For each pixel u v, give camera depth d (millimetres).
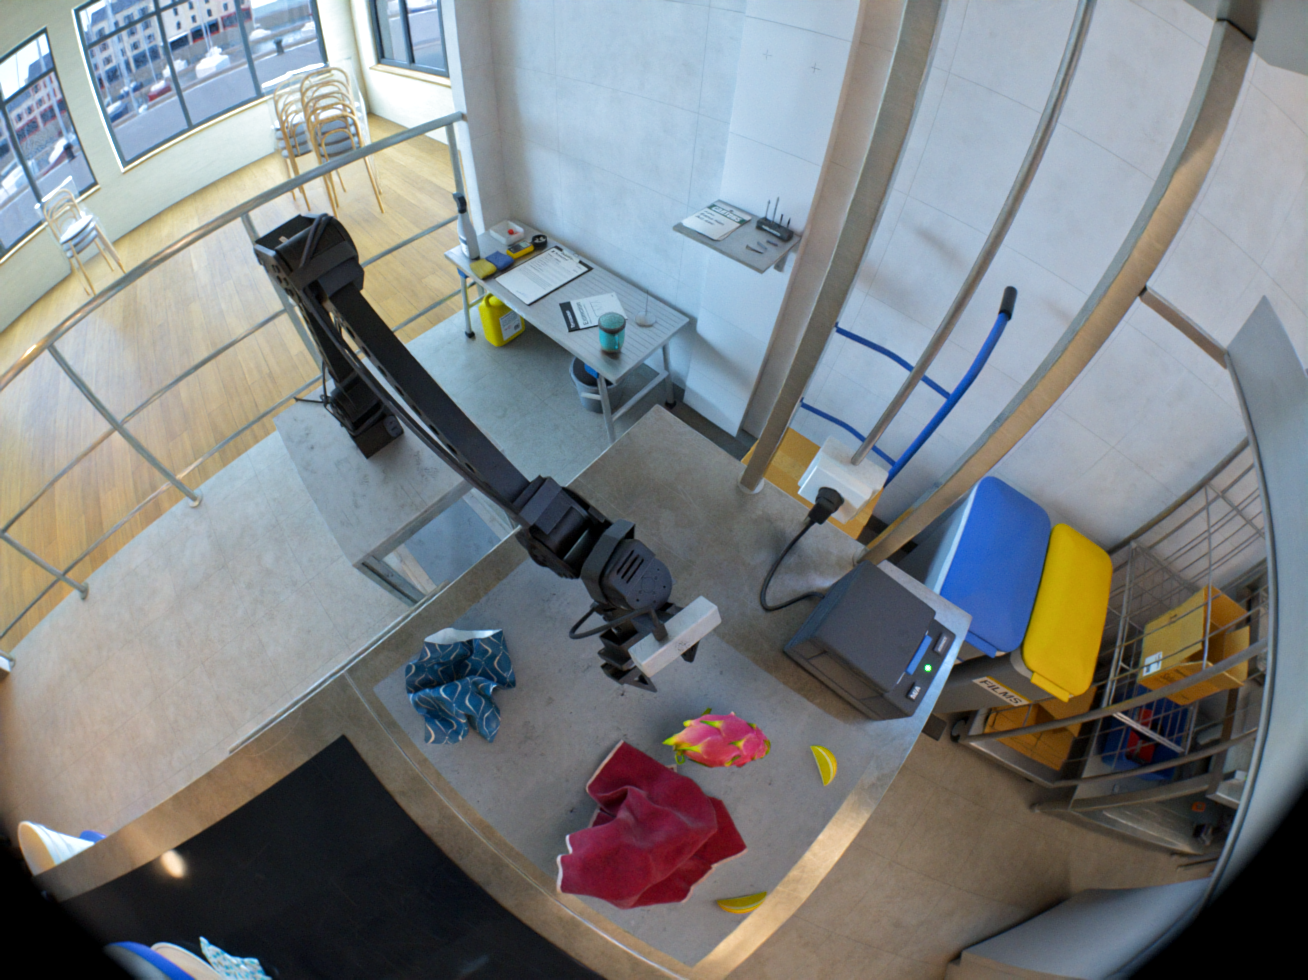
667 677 555
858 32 805
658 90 1265
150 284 2518
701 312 1571
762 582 656
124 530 1281
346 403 716
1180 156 173
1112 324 269
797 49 891
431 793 409
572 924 288
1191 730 331
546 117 1645
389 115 4541
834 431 1503
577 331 1598
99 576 1088
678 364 1909
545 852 367
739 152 1147
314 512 1544
